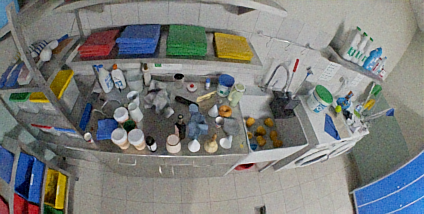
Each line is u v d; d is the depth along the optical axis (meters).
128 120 0.843
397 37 0.761
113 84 1.084
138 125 0.924
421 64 0.581
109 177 1.411
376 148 1.522
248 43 0.922
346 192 1.627
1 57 0.354
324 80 1.364
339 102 1.499
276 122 1.517
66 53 0.614
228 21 0.868
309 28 0.898
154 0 0.709
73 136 1.050
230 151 0.925
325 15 0.795
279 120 1.471
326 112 1.372
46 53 0.504
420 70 0.623
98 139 0.802
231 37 0.848
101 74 0.901
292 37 0.968
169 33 0.734
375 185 1.128
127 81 1.124
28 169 0.664
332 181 1.747
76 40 0.693
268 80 1.233
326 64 1.183
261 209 1.531
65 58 0.613
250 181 1.677
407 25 0.559
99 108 0.936
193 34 0.758
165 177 1.380
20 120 0.619
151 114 0.989
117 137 0.724
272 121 1.464
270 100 1.347
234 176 1.693
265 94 1.308
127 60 0.674
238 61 0.776
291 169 1.826
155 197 1.407
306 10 0.786
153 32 0.700
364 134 1.315
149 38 0.645
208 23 0.870
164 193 1.453
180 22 0.846
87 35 0.774
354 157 1.980
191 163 1.030
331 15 0.787
